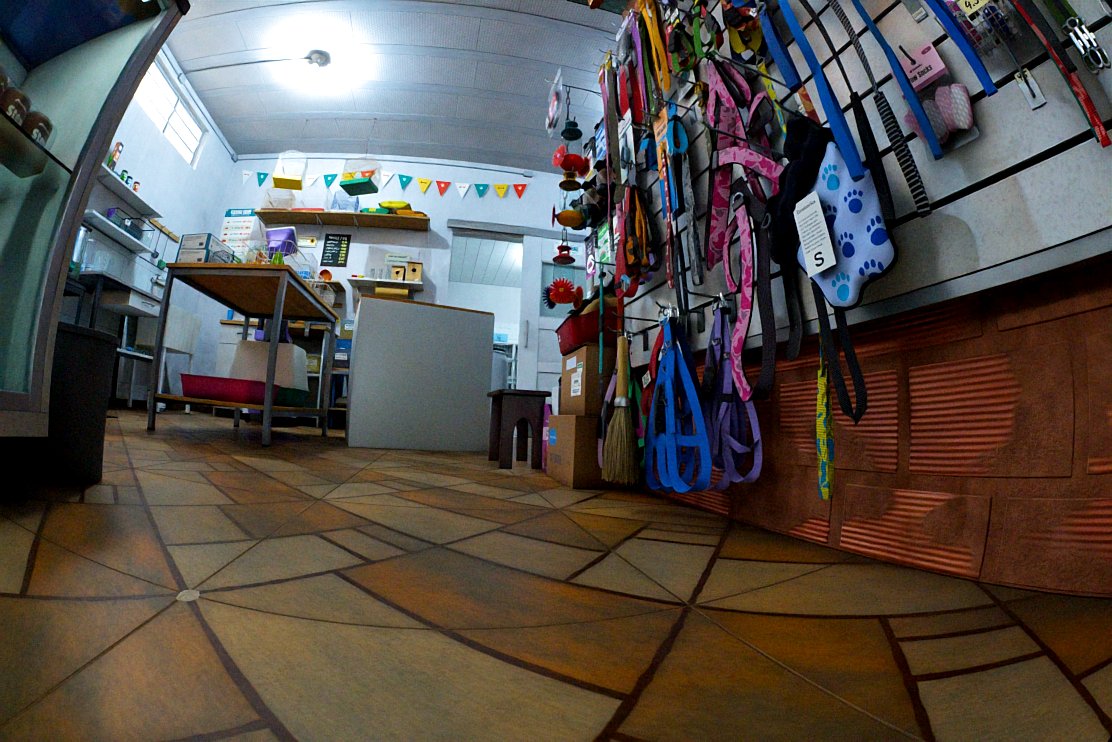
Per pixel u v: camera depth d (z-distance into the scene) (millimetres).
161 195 2603
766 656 249
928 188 317
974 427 286
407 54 2737
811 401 566
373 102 3302
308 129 3584
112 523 349
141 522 392
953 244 293
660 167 900
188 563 330
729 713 188
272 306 2225
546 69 2945
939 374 343
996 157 211
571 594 414
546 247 4389
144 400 2682
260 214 3594
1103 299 111
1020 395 226
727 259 674
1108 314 106
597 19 2377
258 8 1955
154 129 2237
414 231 4157
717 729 174
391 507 777
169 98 2344
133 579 249
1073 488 138
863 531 427
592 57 2774
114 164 1804
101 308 2043
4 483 230
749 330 678
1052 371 184
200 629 222
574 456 1145
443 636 306
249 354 2046
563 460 1228
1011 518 213
